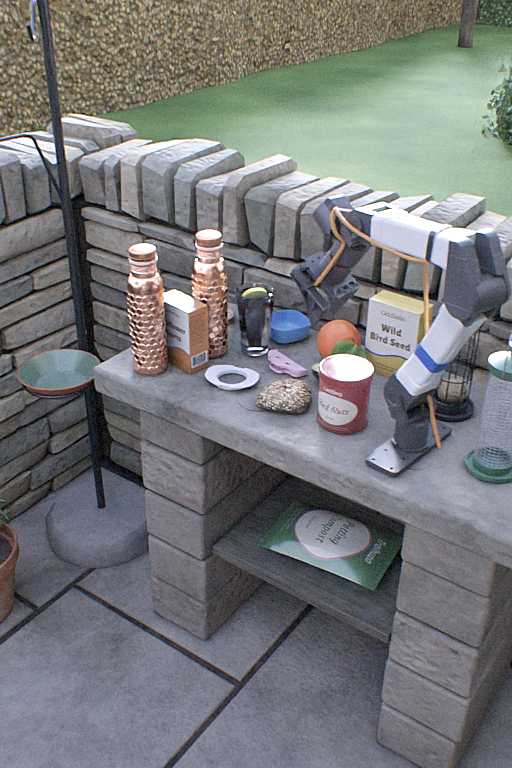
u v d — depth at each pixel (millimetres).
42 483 2571
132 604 2237
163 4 7172
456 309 1269
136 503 2467
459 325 1291
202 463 1826
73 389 1977
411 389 1429
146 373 1749
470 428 1596
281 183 2015
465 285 1239
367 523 2042
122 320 2416
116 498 2478
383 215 1365
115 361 1809
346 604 1807
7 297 2227
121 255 2308
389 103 7491
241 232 2025
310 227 1878
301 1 8857
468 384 1741
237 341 1896
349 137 6413
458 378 1762
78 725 1909
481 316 1310
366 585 1819
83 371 2106
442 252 1276
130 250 1629
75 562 2356
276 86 8101
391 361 1736
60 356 2123
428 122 6873
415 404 1465
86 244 2405
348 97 7695
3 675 2029
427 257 1308
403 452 1502
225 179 2061
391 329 1701
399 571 1898
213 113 7066
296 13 8869
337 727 1912
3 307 2242
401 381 1443
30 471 2529
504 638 1788
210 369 1749
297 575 1883
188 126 6658
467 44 10304
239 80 8343
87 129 2349
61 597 2258
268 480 2121
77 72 6681
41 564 2365
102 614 2205
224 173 2138
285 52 8978
